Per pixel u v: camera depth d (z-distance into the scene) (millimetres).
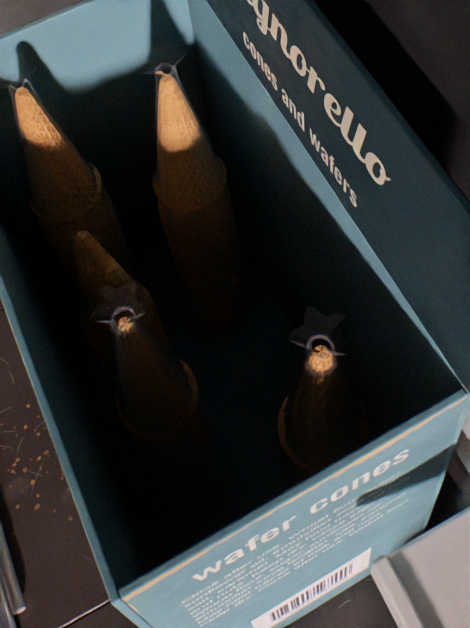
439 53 336
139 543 526
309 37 380
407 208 356
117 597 345
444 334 377
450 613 389
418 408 464
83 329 568
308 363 405
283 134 488
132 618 374
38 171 534
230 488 642
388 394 511
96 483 439
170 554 619
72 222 565
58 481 657
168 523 631
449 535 407
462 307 345
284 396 678
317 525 419
